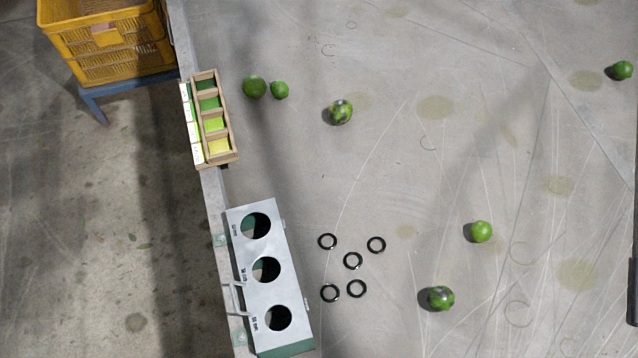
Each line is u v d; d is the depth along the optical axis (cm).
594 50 121.1
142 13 167.2
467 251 96.4
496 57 121.0
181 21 120.3
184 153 198.0
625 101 113.1
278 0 133.5
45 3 171.7
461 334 88.6
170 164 195.6
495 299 91.6
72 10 200.3
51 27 162.6
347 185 104.5
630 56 119.8
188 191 189.3
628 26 124.7
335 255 96.8
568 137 108.8
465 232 98.4
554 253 95.6
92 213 185.9
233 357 158.5
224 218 93.6
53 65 224.0
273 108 115.3
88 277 173.4
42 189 191.8
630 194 101.4
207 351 159.7
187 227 181.8
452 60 120.9
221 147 100.0
